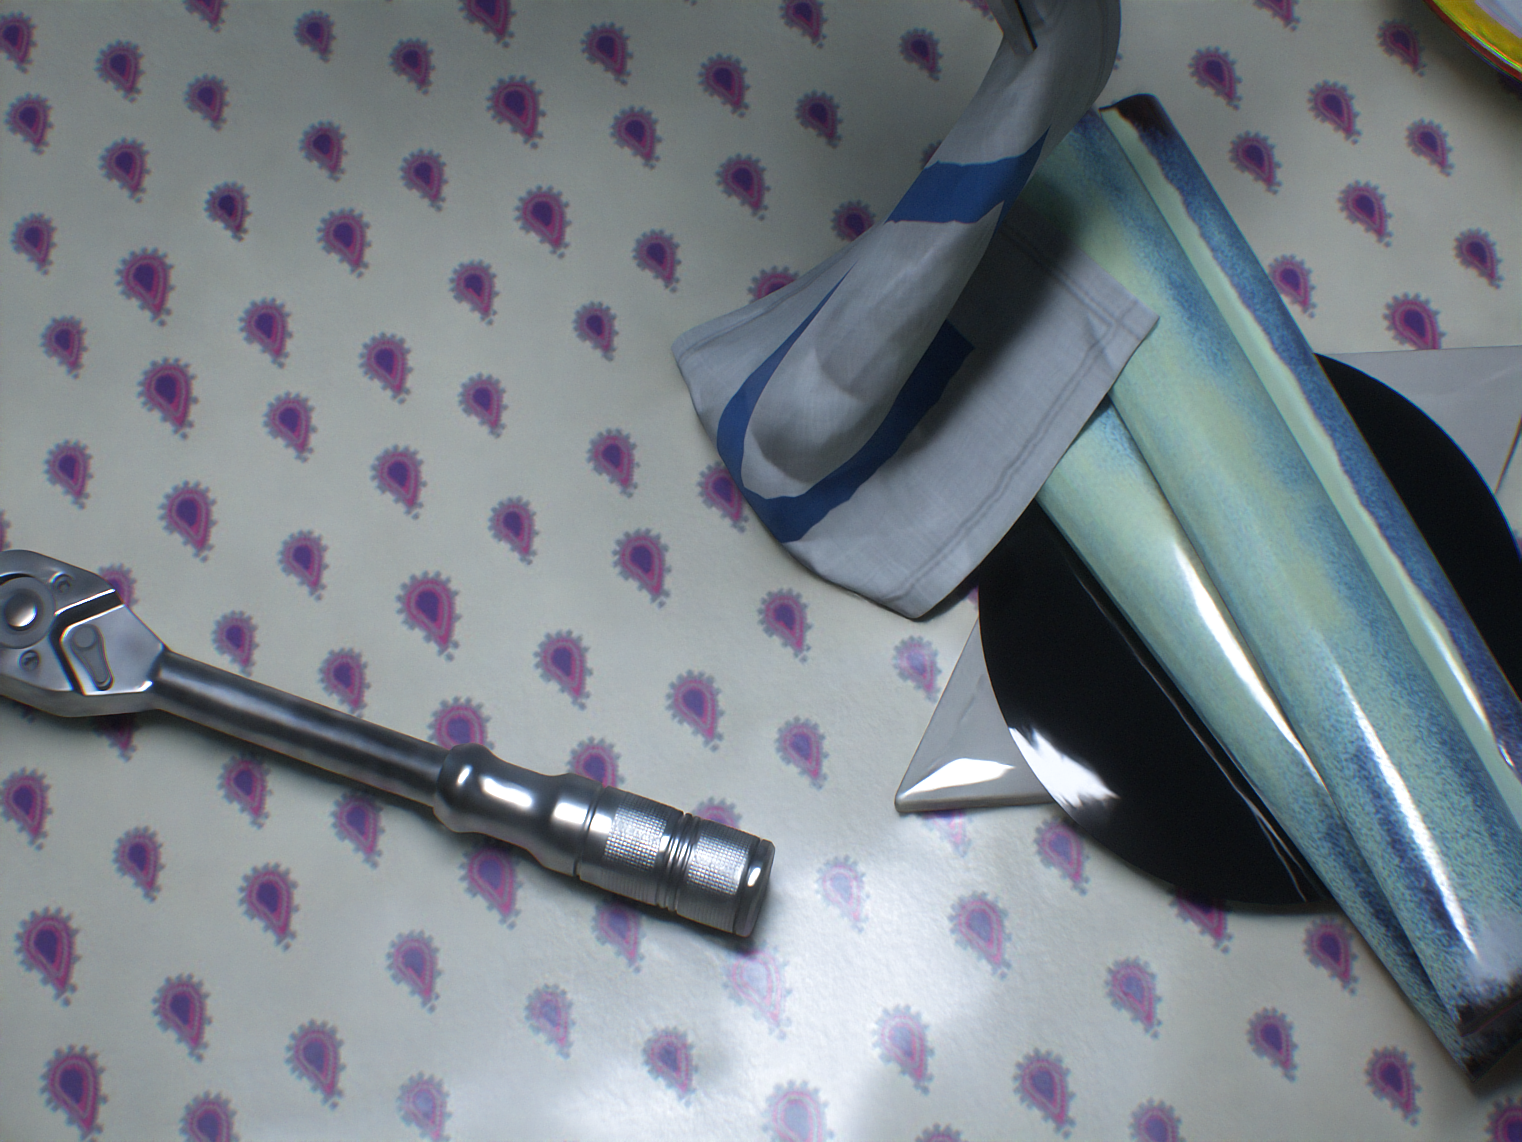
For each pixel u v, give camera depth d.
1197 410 0.744
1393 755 0.694
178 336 0.808
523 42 0.855
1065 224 0.775
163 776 0.747
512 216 0.827
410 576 0.774
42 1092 0.708
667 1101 0.710
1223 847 0.730
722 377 0.783
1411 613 0.737
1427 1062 0.715
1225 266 0.791
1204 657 0.737
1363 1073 0.714
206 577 0.774
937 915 0.732
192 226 0.825
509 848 0.739
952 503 0.773
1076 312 0.766
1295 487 0.735
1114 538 0.752
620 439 0.794
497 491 0.786
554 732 0.754
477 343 0.807
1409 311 0.816
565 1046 0.716
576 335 0.809
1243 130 0.843
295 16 0.859
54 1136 0.703
